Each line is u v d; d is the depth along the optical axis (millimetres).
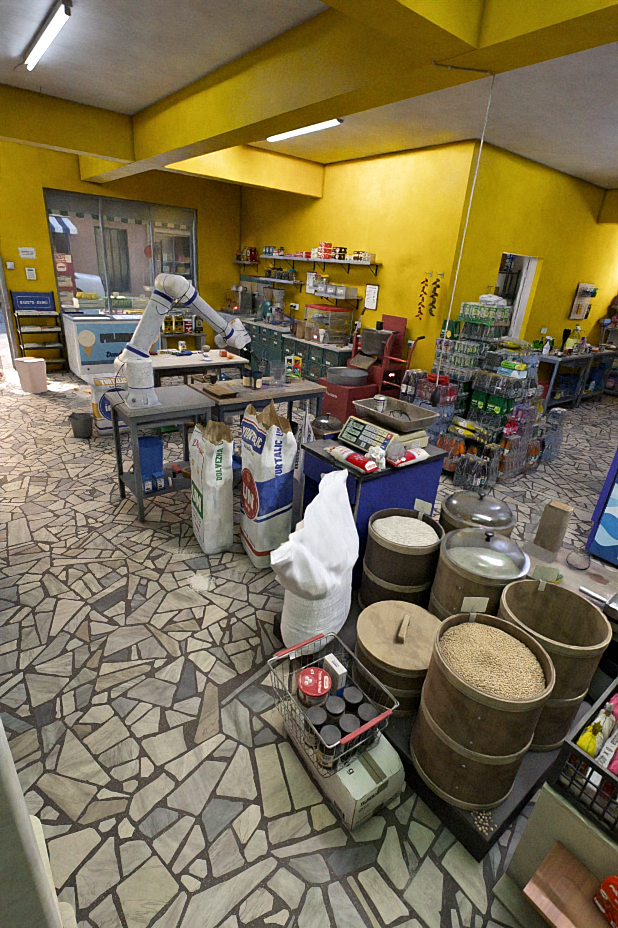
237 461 3839
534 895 1150
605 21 1594
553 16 1634
